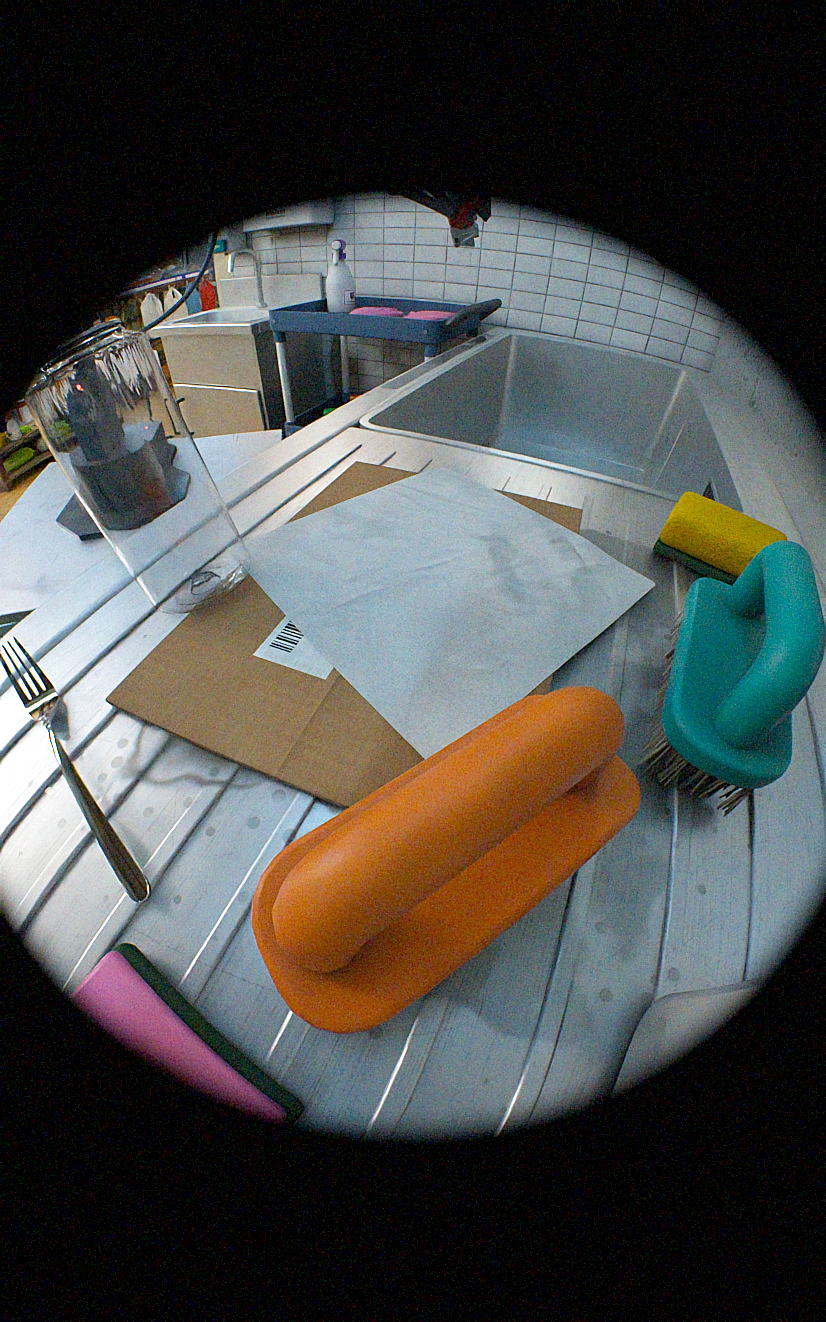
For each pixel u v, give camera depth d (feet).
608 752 0.369
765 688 0.514
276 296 4.094
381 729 0.720
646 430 3.482
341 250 3.260
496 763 0.324
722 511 1.073
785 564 0.586
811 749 0.742
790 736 0.592
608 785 0.508
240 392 3.935
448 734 0.714
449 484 1.305
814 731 0.765
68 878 0.555
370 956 0.398
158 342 11.276
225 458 2.273
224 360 3.771
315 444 1.537
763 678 0.516
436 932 0.412
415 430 2.216
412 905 0.294
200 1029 0.418
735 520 1.046
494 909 0.426
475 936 0.410
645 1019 0.437
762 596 0.716
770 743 0.581
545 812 0.489
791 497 1.397
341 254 3.269
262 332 3.555
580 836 0.471
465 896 0.434
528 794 0.320
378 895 0.276
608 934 0.543
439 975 0.390
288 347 3.942
